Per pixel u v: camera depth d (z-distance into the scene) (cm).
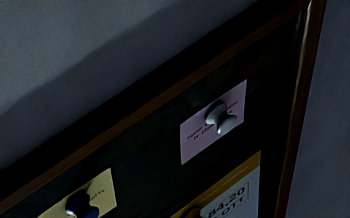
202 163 91.8
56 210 78.1
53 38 62.7
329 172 126.8
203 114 83.7
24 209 74.4
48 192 75.0
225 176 98.1
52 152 71.1
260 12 77.5
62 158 71.0
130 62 71.5
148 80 74.3
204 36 76.3
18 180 70.0
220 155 93.4
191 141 86.1
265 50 82.9
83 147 71.8
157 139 81.3
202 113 83.4
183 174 90.6
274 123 96.9
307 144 112.5
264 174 106.1
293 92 92.9
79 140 71.6
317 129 111.0
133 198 86.9
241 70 82.5
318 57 95.4
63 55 64.9
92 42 66.1
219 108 83.3
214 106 83.3
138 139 78.9
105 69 69.8
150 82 74.2
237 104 87.0
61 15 61.4
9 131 67.2
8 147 68.7
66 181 75.7
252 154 99.1
